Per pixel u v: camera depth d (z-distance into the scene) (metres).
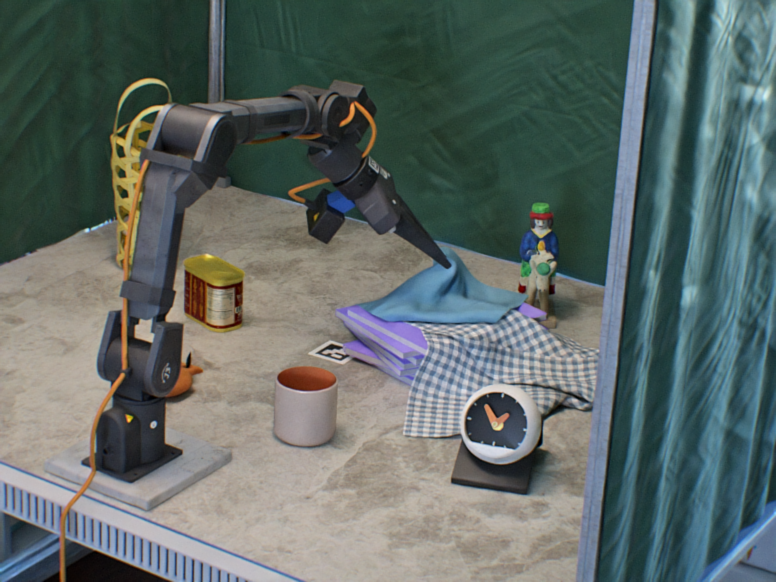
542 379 2.511
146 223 2.185
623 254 1.709
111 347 2.217
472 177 2.991
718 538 2.122
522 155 2.926
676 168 1.741
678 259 1.790
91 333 2.645
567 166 2.891
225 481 2.254
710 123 1.777
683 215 1.774
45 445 2.318
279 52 3.130
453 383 2.515
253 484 2.251
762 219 1.980
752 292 2.011
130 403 2.217
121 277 2.847
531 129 2.905
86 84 2.942
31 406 2.418
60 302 2.744
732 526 2.145
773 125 1.938
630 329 1.738
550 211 2.732
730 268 1.921
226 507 2.194
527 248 2.739
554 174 2.910
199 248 2.978
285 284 2.854
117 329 2.226
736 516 2.148
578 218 2.904
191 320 2.706
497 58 2.899
